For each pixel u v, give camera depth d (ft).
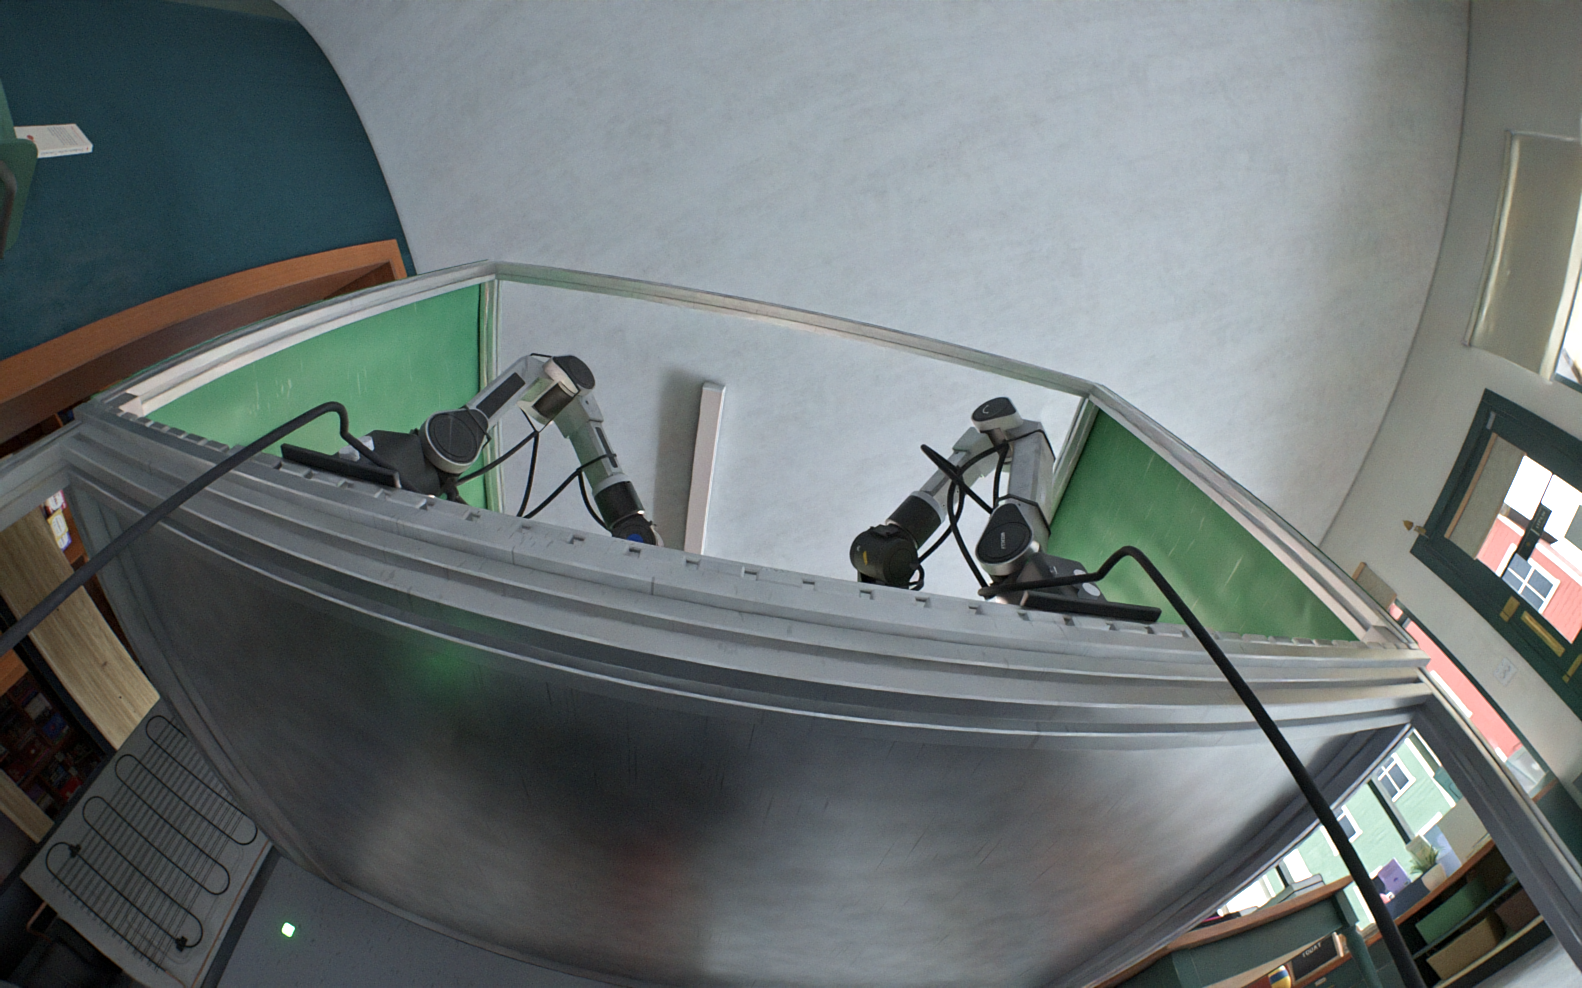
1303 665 1.214
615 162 6.567
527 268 3.673
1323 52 5.349
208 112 3.006
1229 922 3.078
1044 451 2.145
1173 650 1.142
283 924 0.731
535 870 1.653
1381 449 8.389
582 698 1.163
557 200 6.747
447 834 1.572
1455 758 0.986
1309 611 2.023
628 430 8.364
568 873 1.641
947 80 6.176
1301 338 7.706
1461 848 3.741
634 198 6.810
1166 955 3.003
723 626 0.989
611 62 5.922
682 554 1.162
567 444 8.443
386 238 6.340
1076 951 2.292
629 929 1.915
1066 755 1.300
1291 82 5.719
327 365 2.285
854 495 8.953
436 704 1.199
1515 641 4.544
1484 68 4.182
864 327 3.967
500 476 4.542
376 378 2.768
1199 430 8.508
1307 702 1.073
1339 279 7.173
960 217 7.030
